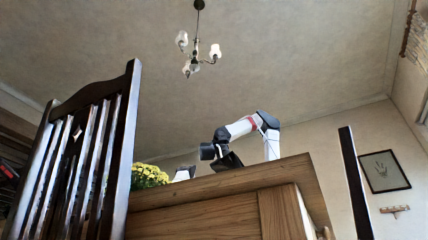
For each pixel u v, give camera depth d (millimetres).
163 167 4795
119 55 2865
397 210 2662
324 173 3280
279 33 2655
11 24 2502
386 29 2625
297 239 405
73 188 553
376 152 3097
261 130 1077
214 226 496
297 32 2647
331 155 3374
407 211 2626
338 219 2893
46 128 735
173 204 573
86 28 2562
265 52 2866
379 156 3065
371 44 2785
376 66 3062
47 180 613
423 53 2104
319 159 3423
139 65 663
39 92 3359
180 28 2588
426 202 2592
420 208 2588
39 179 632
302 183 475
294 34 2667
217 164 798
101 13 2428
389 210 2696
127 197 488
